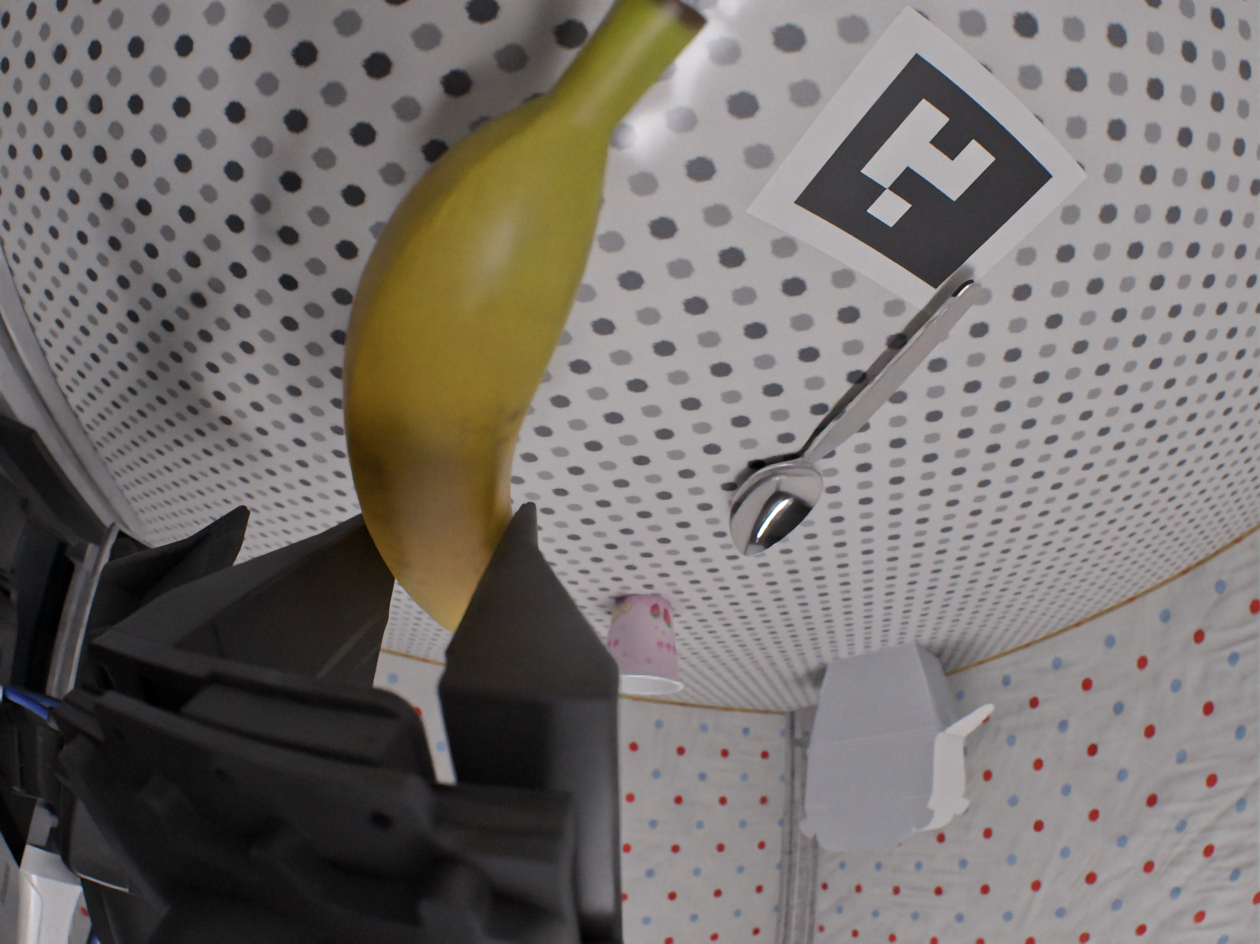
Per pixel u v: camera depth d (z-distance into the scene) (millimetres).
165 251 157
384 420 79
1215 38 50
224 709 53
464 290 65
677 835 679
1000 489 263
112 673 57
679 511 302
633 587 398
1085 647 447
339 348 208
